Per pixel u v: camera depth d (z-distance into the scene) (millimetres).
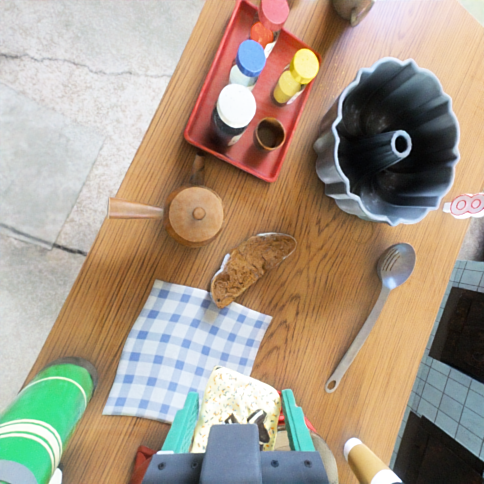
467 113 559
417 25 509
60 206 946
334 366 488
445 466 1040
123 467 386
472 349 1096
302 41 419
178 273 397
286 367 458
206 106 394
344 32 464
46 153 928
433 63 526
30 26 905
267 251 425
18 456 216
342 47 464
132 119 1004
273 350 449
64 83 936
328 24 454
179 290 397
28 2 902
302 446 176
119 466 384
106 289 368
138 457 372
